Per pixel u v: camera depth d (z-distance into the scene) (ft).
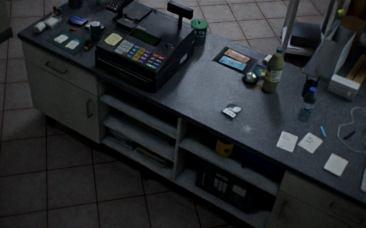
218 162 8.604
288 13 14.286
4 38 13.725
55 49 9.210
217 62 9.263
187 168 9.867
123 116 9.866
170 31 8.810
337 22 10.654
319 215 7.784
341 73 9.296
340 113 8.443
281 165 7.544
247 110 8.327
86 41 9.141
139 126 9.687
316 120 8.266
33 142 11.051
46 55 9.471
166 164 9.860
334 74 8.796
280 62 8.268
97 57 8.685
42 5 15.310
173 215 9.866
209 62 9.255
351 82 8.658
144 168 10.176
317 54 9.704
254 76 8.813
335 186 7.230
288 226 8.363
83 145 11.089
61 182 10.277
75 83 9.468
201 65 9.168
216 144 8.686
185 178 9.673
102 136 10.204
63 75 9.540
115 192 10.184
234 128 7.979
